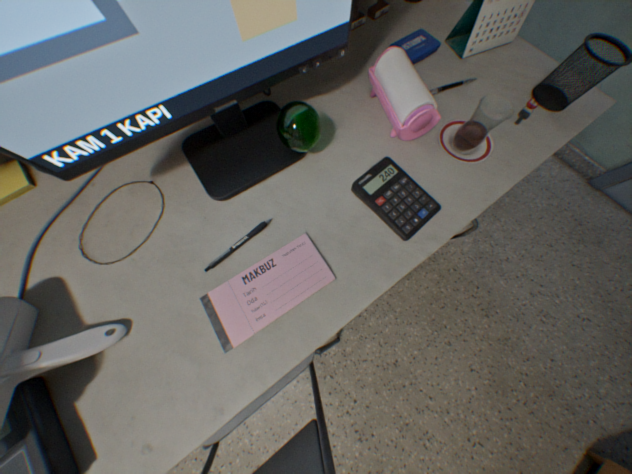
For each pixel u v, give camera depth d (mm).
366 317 1018
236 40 255
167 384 289
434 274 1088
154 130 284
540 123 443
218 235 356
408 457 856
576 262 1119
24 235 352
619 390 939
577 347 991
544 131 437
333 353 968
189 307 320
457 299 1051
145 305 320
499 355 976
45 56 185
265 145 398
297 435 367
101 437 270
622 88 1001
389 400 915
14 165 382
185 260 342
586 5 953
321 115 441
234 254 347
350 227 364
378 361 961
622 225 1189
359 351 972
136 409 280
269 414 893
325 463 290
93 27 187
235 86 298
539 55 509
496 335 1002
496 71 490
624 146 1095
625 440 884
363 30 529
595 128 1141
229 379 292
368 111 446
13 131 210
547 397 927
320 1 273
